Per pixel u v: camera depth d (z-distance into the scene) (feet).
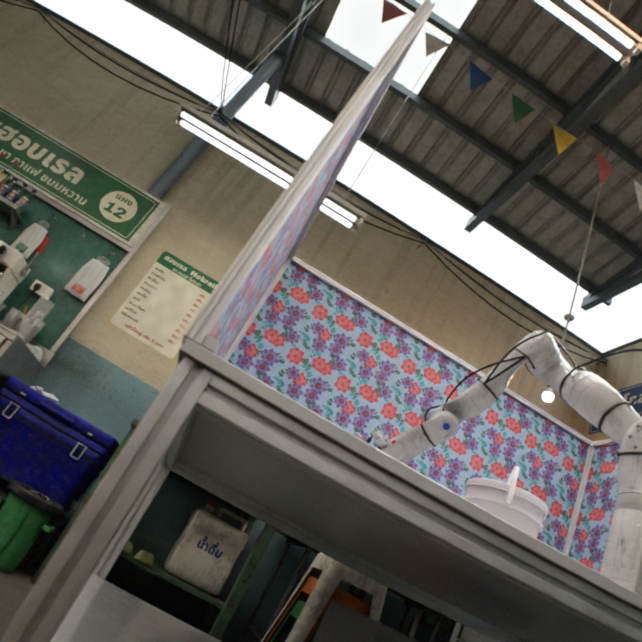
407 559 4.313
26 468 7.228
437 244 13.391
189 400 2.085
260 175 12.509
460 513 2.271
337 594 6.205
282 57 13.675
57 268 9.772
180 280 10.936
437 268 13.161
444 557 3.429
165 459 5.049
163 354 10.284
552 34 11.871
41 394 7.553
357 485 2.174
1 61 11.453
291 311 7.046
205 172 12.067
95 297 9.746
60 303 9.562
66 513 8.752
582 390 3.518
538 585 2.261
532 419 7.648
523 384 12.727
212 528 7.857
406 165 15.779
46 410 7.494
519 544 2.281
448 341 12.479
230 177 12.228
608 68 11.485
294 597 6.757
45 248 9.832
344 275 12.231
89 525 1.813
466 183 15.768
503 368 4.141
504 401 7.603
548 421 7.727
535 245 16.307
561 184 14.666
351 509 3.427
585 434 12.724
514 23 11.978
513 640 6.213
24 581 6.227
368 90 3.007
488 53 12.513
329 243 12.419
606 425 3.349
